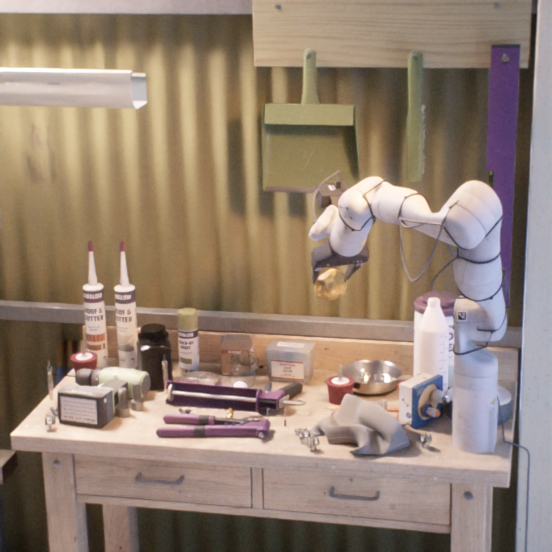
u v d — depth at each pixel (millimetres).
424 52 2941
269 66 3028
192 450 2836
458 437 2786
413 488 2816
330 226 2760
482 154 3053
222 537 3538
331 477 2850
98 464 2966
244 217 3239
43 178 3320
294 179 3075
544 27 2861
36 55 3214
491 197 2329
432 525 2838
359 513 2862
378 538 3424
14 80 3036
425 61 2947
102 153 3256
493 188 2957
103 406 2926
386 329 3189
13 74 3029
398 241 3173
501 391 2968
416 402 2872
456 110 3041
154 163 3245
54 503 3013
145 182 3258
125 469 2955
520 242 3110
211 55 3128
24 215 3352
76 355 3230
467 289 2534
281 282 3265
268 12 2988
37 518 3646
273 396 2982
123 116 3224
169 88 3168
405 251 3167
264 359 3262
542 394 3124
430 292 3063
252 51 3090
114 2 3079
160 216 3283
